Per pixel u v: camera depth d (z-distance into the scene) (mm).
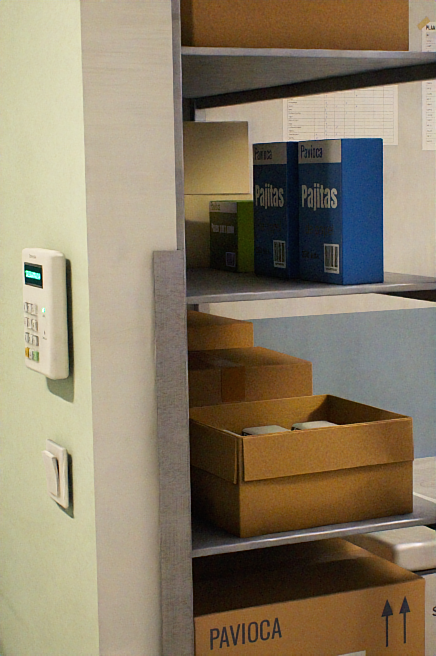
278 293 1927
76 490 1828
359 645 2084
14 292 2061
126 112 1722
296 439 1987
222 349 2530
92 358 1736
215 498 2033
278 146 2128
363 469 2046
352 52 1937
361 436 2035
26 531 2083
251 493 1966
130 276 1746
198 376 2274
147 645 1805
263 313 3050
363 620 2083
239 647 1997
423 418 3247
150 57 1728
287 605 2024
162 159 1748
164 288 1758
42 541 2002
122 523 1774
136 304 1753
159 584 1804
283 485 1988
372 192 2000
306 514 2010
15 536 2148
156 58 1732
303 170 2072
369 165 1993
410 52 1975
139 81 1725
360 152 1984
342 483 2032
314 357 3113
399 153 3151
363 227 1998
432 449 3266
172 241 1764
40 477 1990
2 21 2028
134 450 1771
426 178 3187
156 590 1803
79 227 1744
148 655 1807
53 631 1977
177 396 1780
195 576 2155
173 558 1800
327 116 3067
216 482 2026
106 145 1716
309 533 1987
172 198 1759
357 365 3160
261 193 2195
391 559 2431
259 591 2073
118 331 1746
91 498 1768
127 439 1766
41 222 1903
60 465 1837
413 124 3159
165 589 1800
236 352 2484
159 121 1741
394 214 3162
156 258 1750
